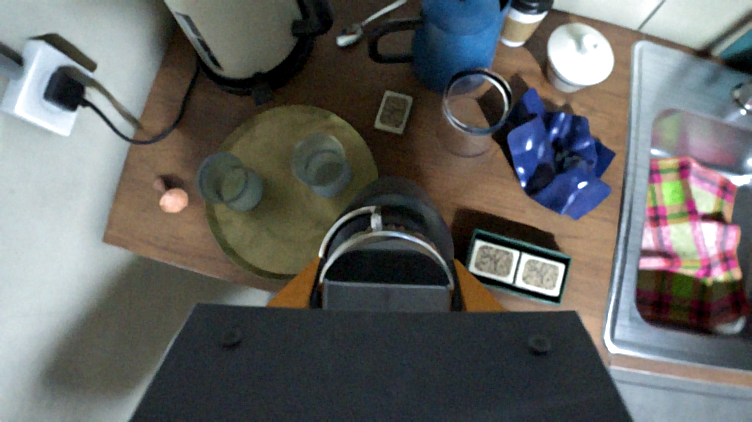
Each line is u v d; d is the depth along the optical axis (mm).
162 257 526
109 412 617
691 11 470
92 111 483
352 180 527
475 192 520
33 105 364
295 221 522
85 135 481
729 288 605
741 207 632
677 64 535
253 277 515
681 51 541
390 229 165
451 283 163
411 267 162
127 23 503
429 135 535
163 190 523
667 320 604
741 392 1247
